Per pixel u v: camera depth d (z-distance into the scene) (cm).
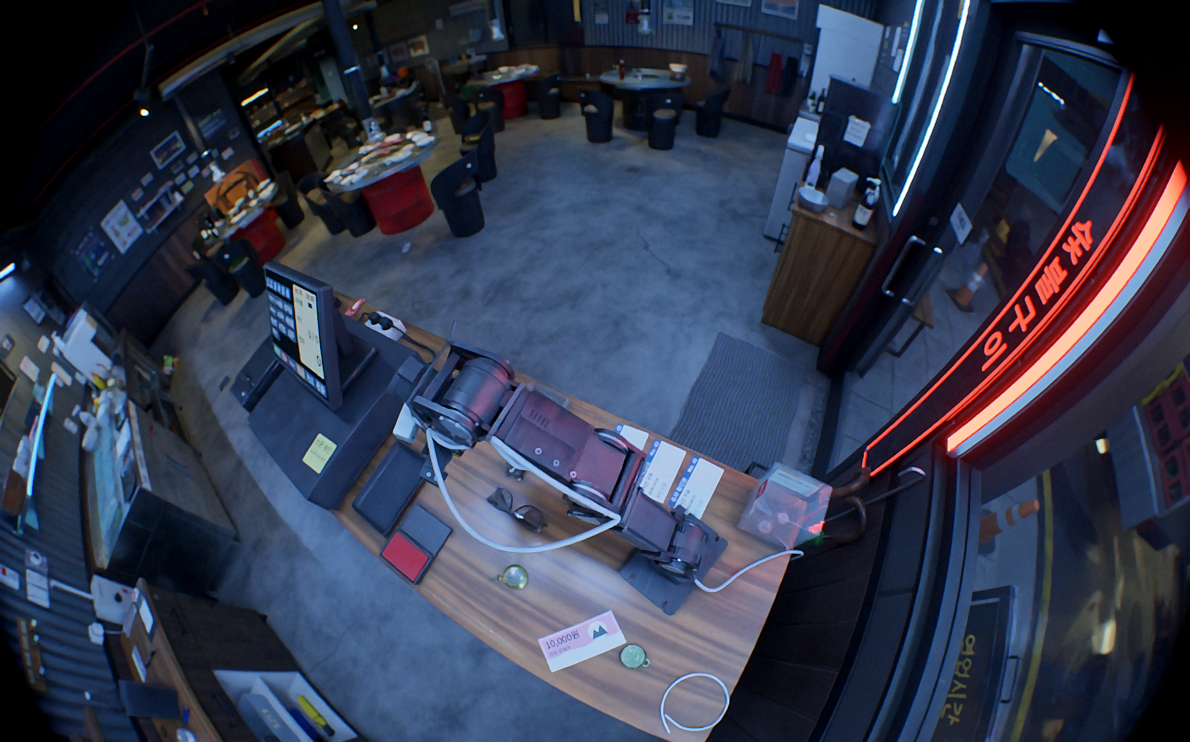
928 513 50.8
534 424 37.3
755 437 179.0
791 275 179.7
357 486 78.4
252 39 147.3
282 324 68.5
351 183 227.1
